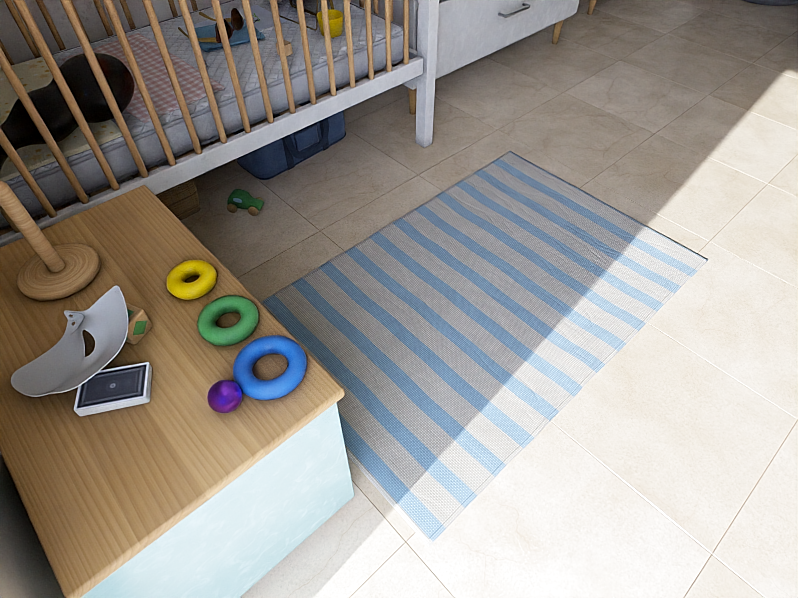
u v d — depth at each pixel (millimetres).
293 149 1648
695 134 1862
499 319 1305
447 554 955
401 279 1392
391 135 1851
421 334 1273
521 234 1508
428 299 1346
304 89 1386
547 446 1092
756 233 1524
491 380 1188
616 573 936
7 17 1350
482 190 1638
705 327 1298
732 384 1192
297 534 899
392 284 1380
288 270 1420
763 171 1720
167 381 707
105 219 921
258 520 759
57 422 667
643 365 1224
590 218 1555
